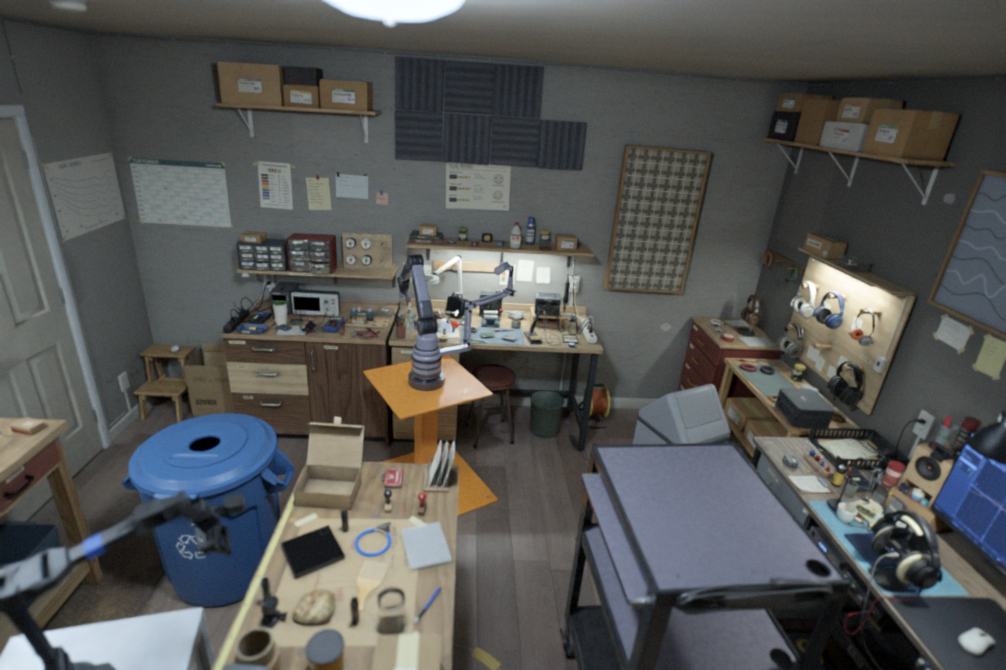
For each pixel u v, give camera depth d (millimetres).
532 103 3344
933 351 2388
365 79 3275
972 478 1901
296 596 1532
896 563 1769
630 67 3280
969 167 2248
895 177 2647
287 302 3534
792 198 3510
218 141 3379
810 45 1720
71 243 3037
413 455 3537
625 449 1980
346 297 3826
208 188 3490
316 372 3379
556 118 3408
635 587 1514
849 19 1248
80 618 2324
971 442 1507
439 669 1258
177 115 3309
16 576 1133
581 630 2224
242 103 3091
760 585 1414
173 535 2222
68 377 3064
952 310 2226
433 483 1980
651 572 1449
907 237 2559
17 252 2678
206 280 3735
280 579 1583
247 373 3363
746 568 1485
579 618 2277
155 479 2121
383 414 3518
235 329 3305
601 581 1876
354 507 1882
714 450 2005
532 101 3339
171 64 3196
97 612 2356
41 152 2793
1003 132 2108
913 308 2507
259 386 3402
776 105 3424
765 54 2060
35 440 2065
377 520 1832
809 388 3165
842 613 2480
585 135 3438
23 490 2023
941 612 1752
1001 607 1784
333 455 1977
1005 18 1113
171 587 2500
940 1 1010
